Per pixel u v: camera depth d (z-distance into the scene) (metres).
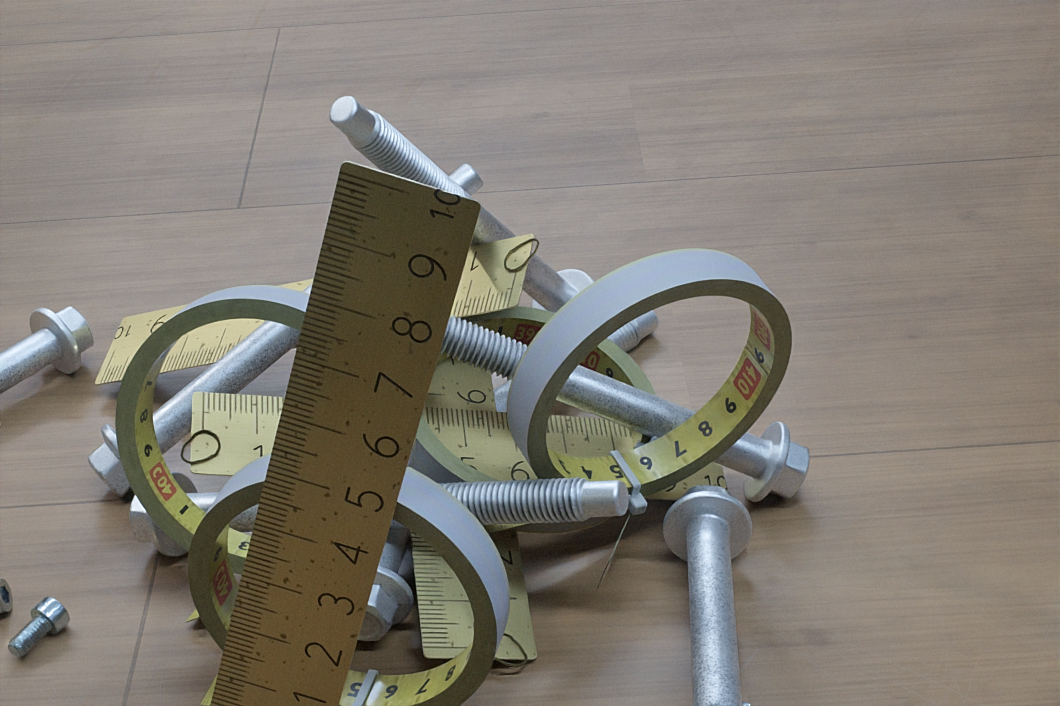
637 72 0.792
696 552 0.477
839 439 0.547
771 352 0.478
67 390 0.597
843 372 0.578
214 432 0.498
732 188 0.692
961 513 0.513
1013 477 0.526
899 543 0.503
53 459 0.563
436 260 0.376
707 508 0.489
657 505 0.524
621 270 0.445
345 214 0.374
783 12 0.841
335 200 0.373
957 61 0.782
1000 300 0.610
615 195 0.693
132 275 0.662
